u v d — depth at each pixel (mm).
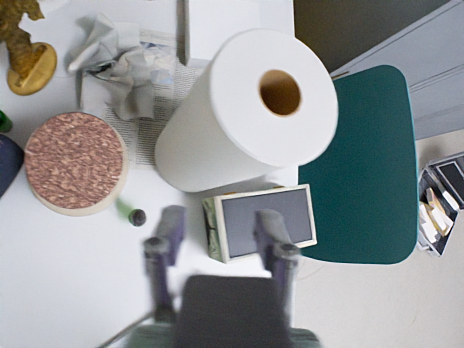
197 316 56
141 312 447
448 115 1163
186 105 289
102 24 424
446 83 888
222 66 228
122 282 442
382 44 714
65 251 418
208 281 66
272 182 552
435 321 1705
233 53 233
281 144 239
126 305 440
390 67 621
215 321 55
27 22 427
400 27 652
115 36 433
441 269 1766
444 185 1746
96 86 429
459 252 1854
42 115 425
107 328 426
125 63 459
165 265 119
